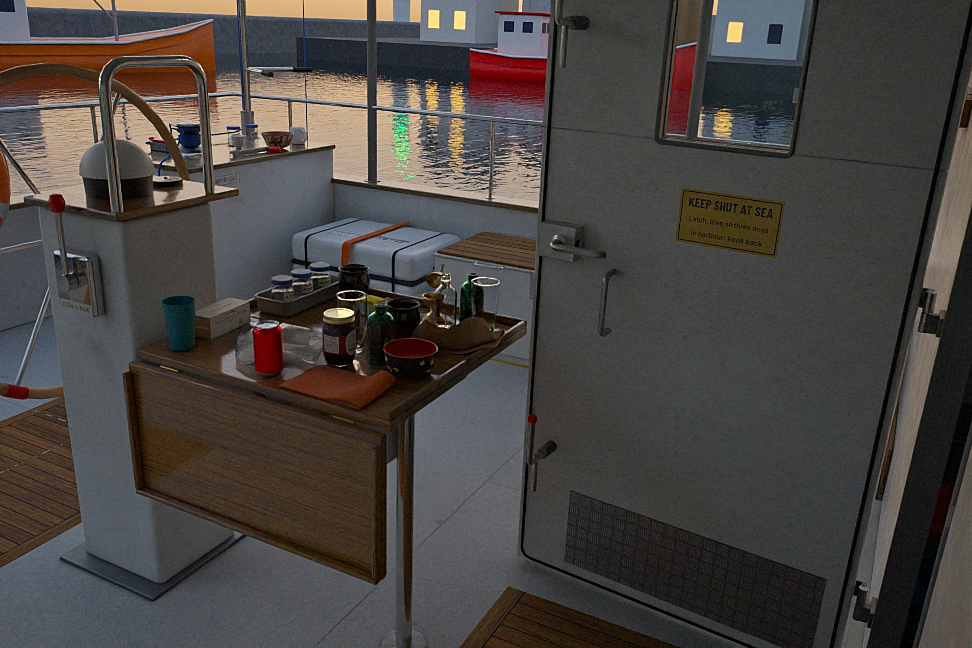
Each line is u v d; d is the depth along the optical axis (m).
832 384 1.915
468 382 3.815
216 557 2.517
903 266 1.770
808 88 1.777
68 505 2.743
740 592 2.183
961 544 0.867
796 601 2.105
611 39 1.978
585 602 2.391
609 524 2.348
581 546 2.421
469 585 2.442
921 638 1.032
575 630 2.277
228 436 1.982
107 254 2.069
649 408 2.184
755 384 2.013
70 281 2.076
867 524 1.960
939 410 1.786
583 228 2.149
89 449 2.336
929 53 1.644
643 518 2.282
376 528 1.817
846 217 1.805
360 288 2.479
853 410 1.905
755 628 2.187
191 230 2.212
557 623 2.300
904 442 2.340
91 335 2.188
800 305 1.906
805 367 1.938
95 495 2.385
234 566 2.480
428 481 2.982
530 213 4.554
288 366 2.030
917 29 1.644
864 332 1.848
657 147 1.988
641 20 1.928
